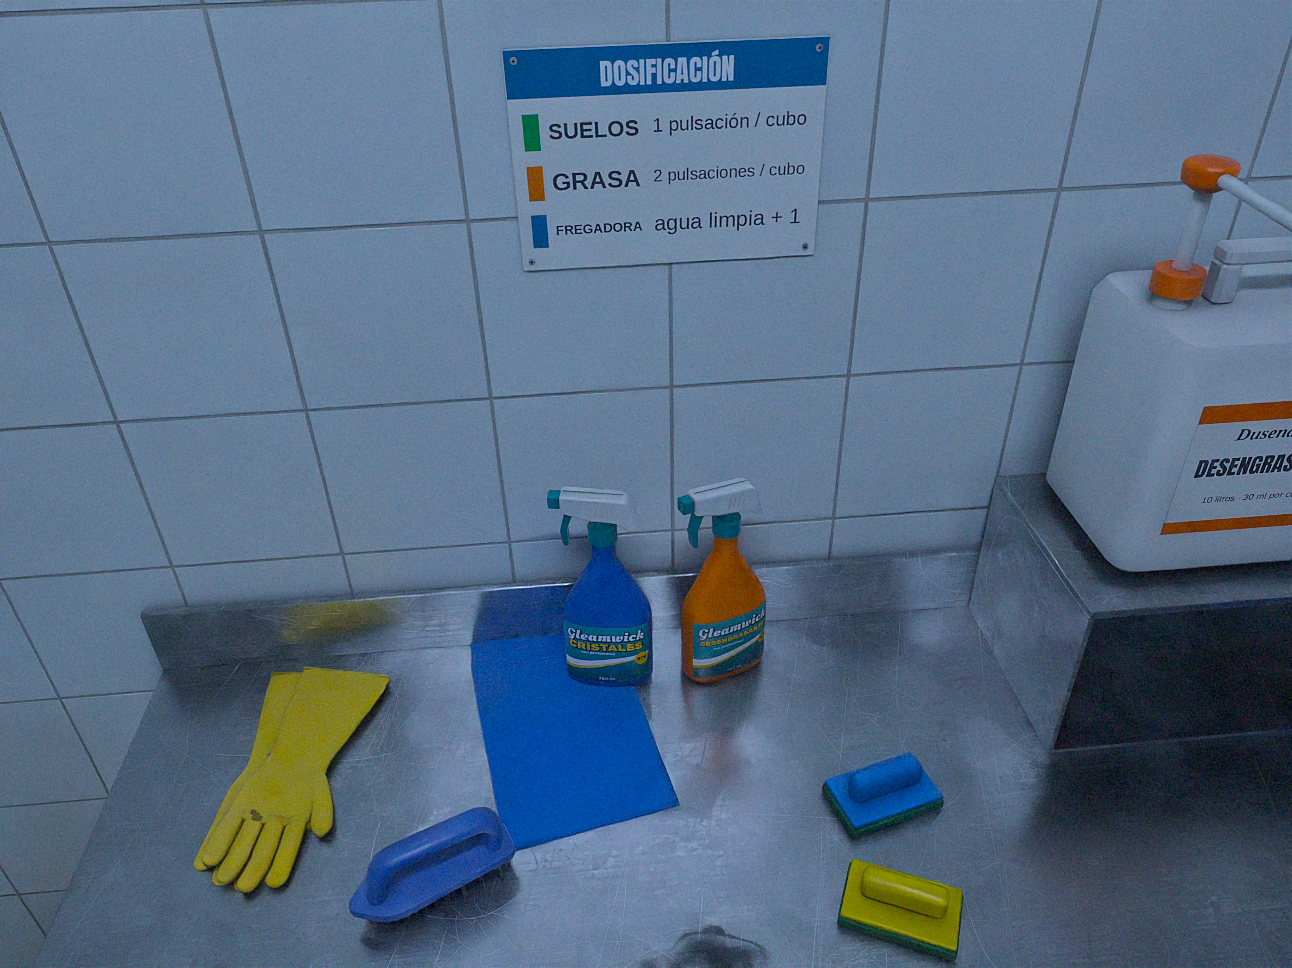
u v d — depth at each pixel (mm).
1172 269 921
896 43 910
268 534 1157
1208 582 1011
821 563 1239
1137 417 948
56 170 907
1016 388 1134
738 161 955
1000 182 994
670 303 1036
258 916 957
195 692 1205
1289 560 1032
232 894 977
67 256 952
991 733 1123
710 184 965
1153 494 954
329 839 1027
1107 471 1009
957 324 1080
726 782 1075
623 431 1120
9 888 1477
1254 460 938
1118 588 1007
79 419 1051
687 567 1241
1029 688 1130
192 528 1142
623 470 1150
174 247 957
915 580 1267
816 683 1193
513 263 996
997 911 943
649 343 1060
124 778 1099
